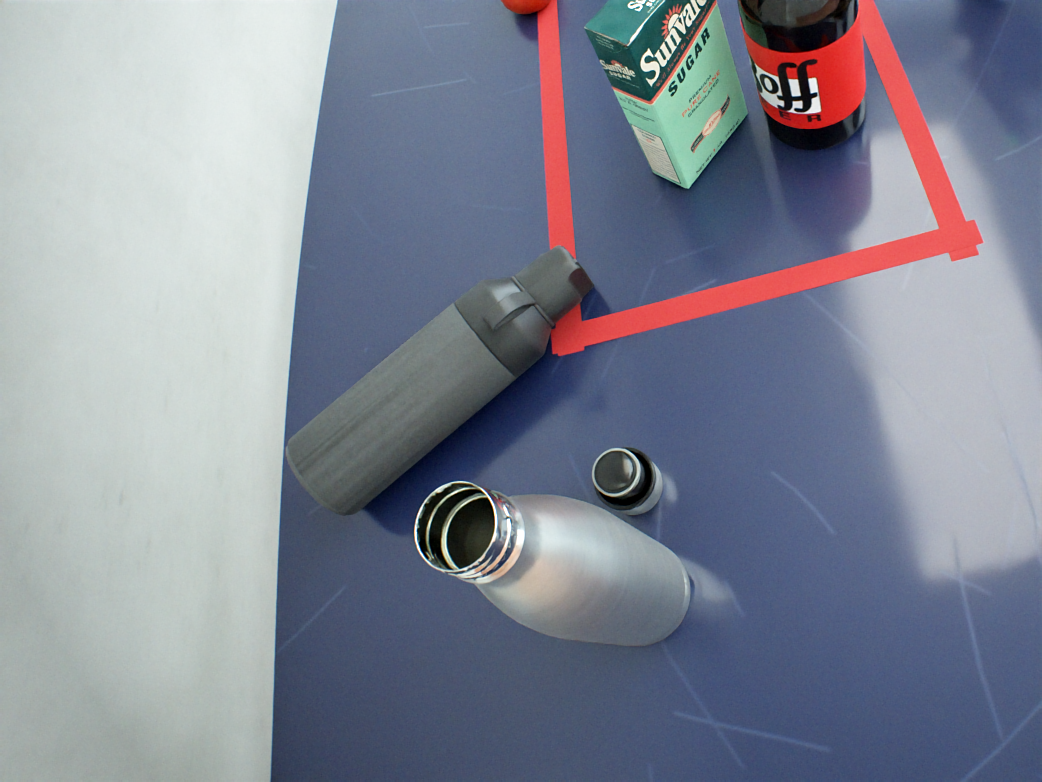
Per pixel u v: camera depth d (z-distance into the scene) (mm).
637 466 501
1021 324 552
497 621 515
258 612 626
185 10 752
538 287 571
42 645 435
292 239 858
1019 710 435
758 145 668
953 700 445
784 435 545
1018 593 467
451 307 564
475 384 549
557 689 487
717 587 503
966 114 646
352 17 864
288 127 908
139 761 471
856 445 533
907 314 572
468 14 823
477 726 482
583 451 565
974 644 458
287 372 780
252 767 559
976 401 532
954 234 595
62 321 518
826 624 480
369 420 526
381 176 732
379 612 530
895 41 697
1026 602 464
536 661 498
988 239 588
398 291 663
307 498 584
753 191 646
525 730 477
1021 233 586
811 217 625
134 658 493
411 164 732
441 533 310
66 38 584
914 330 565
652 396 576
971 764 425
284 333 794
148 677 498
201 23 775
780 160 656
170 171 677
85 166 575
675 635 492
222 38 809
